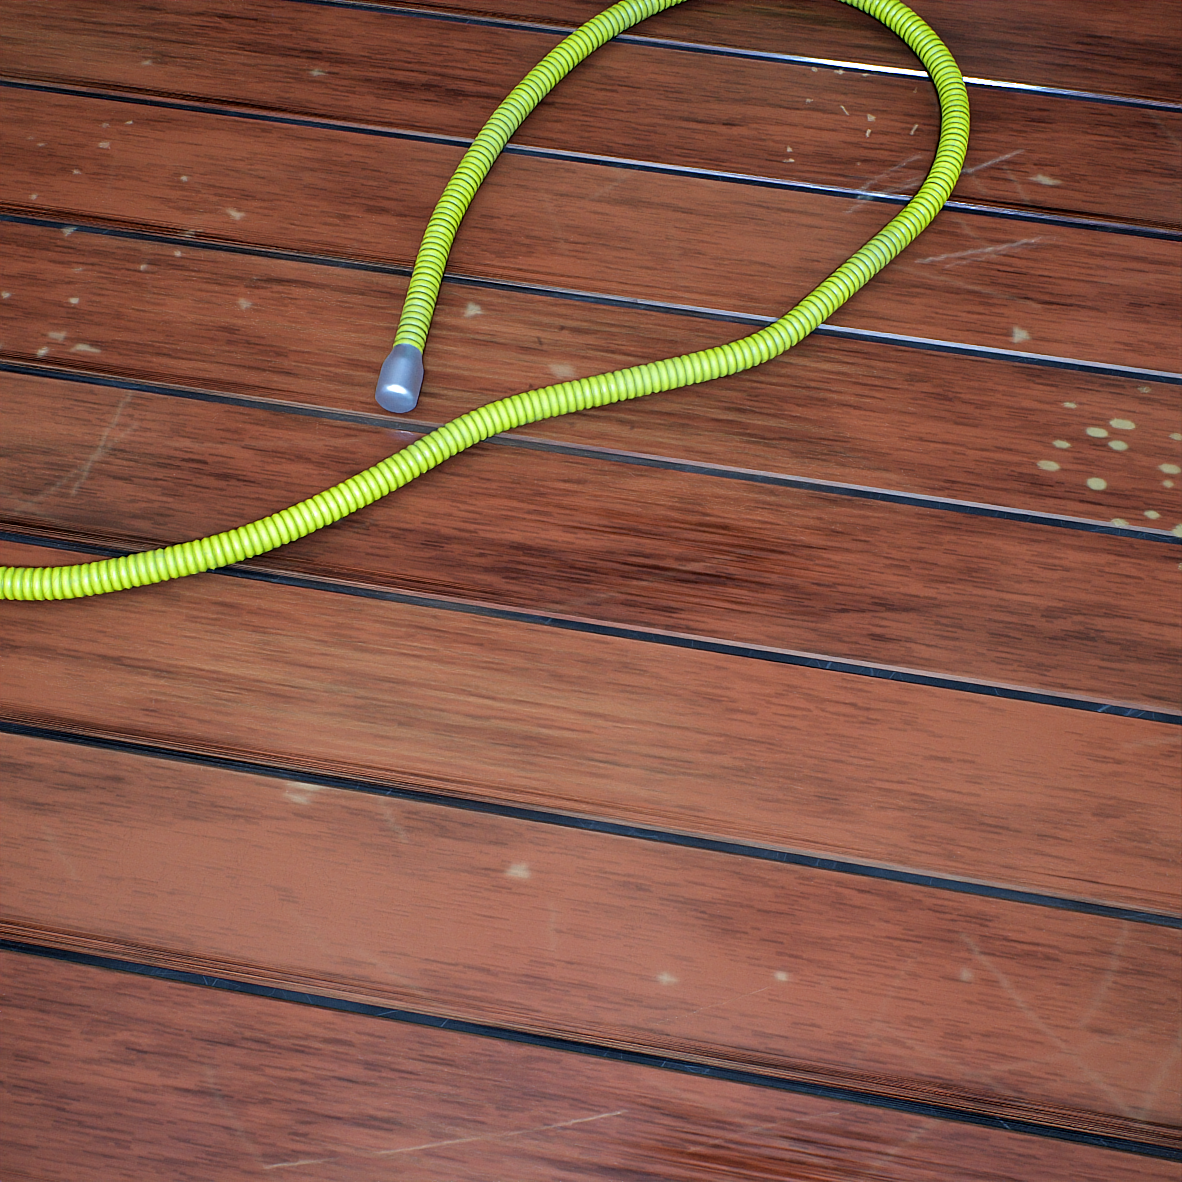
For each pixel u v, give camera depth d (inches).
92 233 28.36
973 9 31.06
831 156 29.23
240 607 24.73
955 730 23.74
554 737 23.69
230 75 30.20
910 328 27.33
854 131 29.52
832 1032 21.61
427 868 22.72
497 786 23.31
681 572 25.03
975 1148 20.89
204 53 30.48
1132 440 26.23
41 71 30.25
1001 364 26.97
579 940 22.22
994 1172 20.75
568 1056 21.46
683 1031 21.62
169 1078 21.32
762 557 25.17
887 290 27.73
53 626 24.57
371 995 21.85
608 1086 21.27
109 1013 21.73
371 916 22.38
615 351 27.10
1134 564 25.11
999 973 22.00
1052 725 23.78
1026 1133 21.01
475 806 23.23
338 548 25.24
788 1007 21.77
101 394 26.67
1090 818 23.08
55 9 31.05
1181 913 22.41
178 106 29.91
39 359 27.01
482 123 29.61
